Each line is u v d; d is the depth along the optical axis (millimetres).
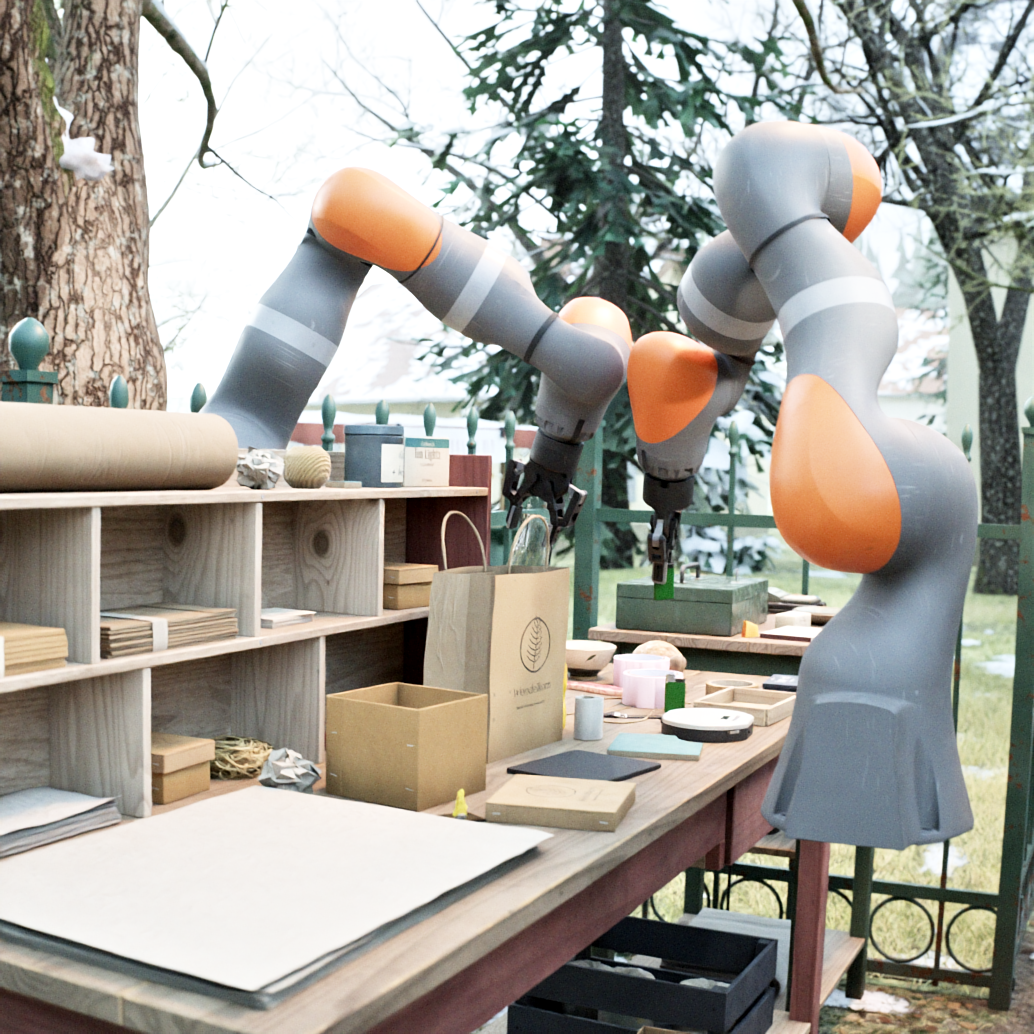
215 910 1110
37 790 1446
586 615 3569
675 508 2016
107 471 1427
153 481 1510
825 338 1519
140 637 1458
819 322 1532
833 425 1452
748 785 1966
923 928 3661
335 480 2031
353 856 1285
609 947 2601
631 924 2579
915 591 1473
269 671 1790
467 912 1188
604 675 2567
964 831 1446
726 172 1617
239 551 1634
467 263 1975
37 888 1140
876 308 1532
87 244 3369
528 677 1857
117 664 1405
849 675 1454
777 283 1588
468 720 1607
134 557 1639
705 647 2673
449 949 1095
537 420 2094
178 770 1541
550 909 1271
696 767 1792
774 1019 2492
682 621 2720
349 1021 958
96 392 3354
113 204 3453
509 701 1824
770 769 2073
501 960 1271
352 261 2006
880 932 3574
